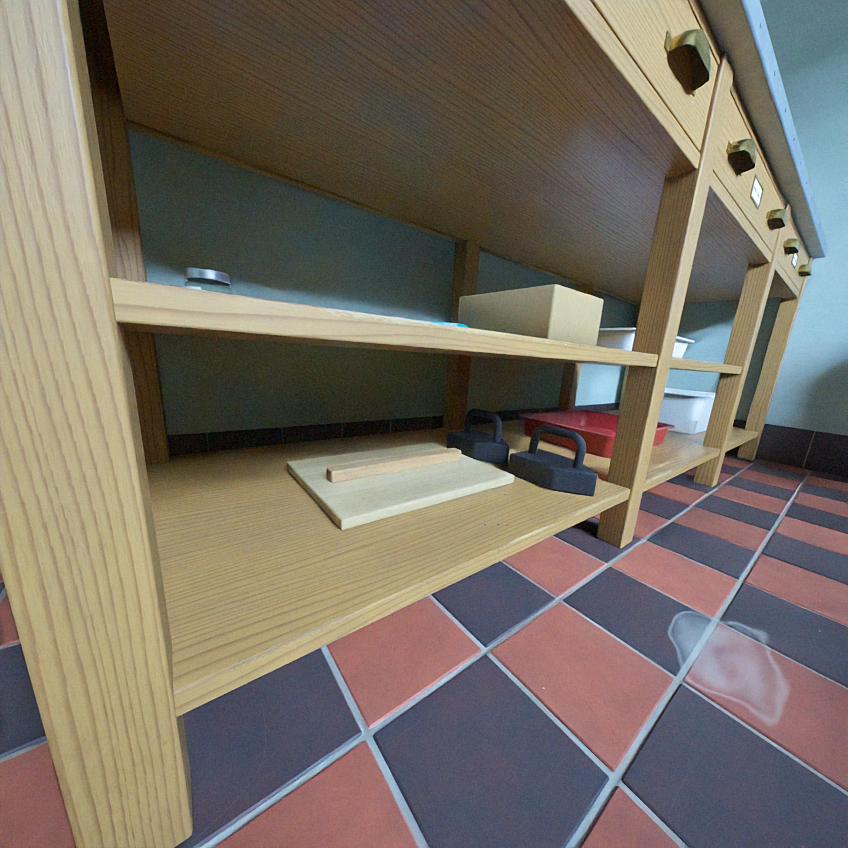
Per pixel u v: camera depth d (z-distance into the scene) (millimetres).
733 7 403
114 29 337
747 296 909
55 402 147
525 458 612
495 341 313
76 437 153
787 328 1249
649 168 509
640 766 289
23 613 155
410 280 892
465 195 633
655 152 461
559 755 293
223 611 272
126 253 498
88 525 162
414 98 401
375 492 484
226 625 259
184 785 220
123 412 161
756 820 259
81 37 153
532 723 317
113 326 153
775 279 1016
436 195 641
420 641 400
